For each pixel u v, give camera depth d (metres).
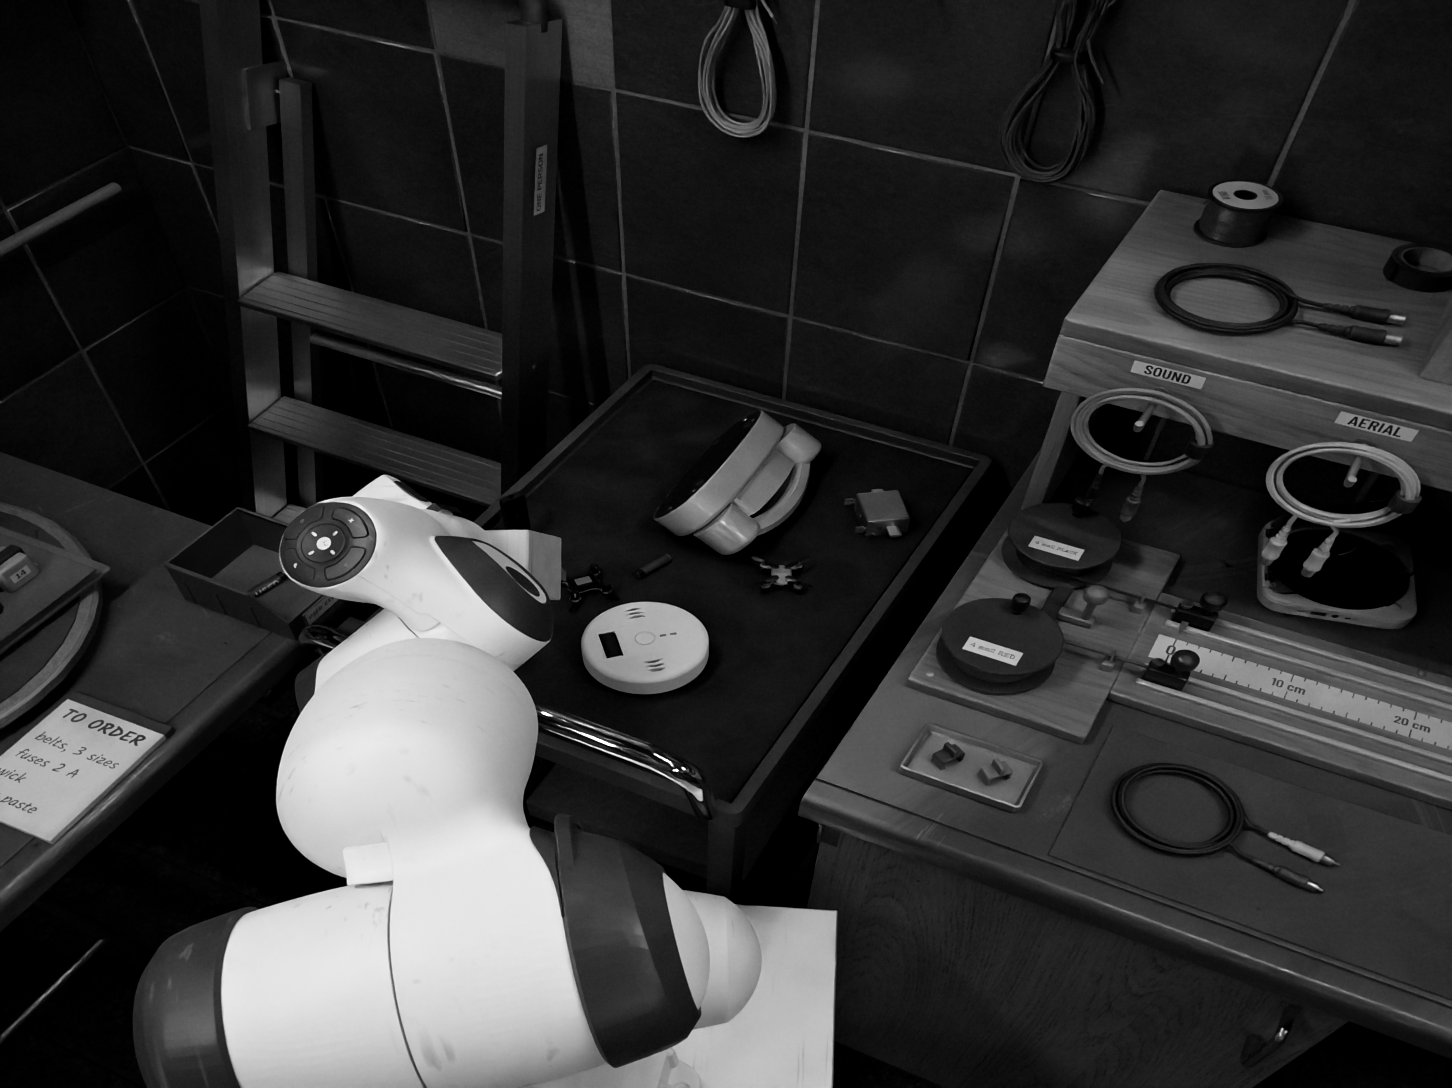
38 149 1.634
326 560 0.855
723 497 1.367
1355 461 0.979
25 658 1.234
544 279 1.472
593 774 1.217
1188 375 1.014
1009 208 1.252
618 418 1.568
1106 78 1.109
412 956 0.511
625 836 1.723
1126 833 1.089
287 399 1.790
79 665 1.271
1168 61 1.076
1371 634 1.251
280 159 1.638
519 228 1.391
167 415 2.042
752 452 1.408
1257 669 1.200
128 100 1.672
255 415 1.767
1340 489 1.348
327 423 1.756
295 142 1.539
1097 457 1.089
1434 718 1.161
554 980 0.508
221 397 2.130
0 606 1.241
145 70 1.613
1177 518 1.363
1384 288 1.055
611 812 1.748
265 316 1.687
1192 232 1.112
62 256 1.738
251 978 0.514
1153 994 1.192
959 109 1.190
